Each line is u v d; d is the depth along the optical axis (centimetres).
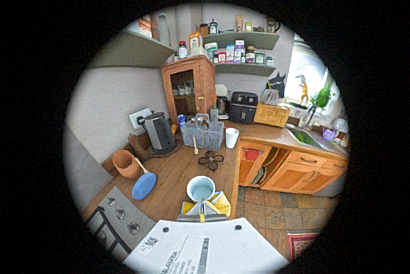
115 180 30.0
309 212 60.6
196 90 48.7
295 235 47.3
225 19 40.2
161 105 57.8
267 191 102.2
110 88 22.9
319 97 52.9
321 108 56.8
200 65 38.1
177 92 58.3
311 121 67.3
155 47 23.5
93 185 20.7
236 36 43.3
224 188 29.6
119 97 28.4
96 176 22.5
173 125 67.1
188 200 26.3
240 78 78.1
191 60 37.2
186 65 39.8
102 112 22.9
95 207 17.4
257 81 73.4
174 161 41.8
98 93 19.0
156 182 31.7
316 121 64.9
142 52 22.5
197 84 46.0
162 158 43.7
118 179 30.7
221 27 47.0
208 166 36.3
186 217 8.0
